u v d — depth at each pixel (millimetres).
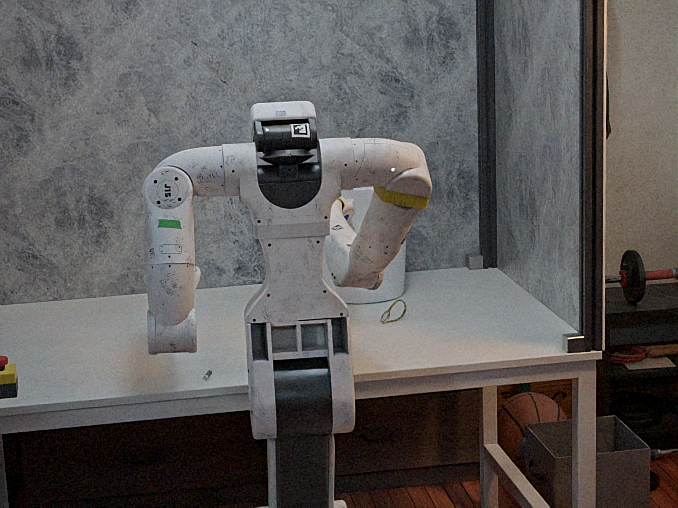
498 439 4302
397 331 3313
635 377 4392
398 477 4245
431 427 4171
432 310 3479
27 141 3607
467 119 3808
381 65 3731
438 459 4198
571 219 3238
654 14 4480
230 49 3649
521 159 3580
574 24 3116
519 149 3590
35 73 3573
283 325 2685
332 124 3742
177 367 3106
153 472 4069
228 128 3694
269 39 3662
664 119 4563
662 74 4528
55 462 4017
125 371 3092
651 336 4727
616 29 4471
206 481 4100
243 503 4186
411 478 4252
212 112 3677
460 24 3746
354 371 3030
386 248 2790
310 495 2868
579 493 3185
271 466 2816
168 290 2593
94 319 3517
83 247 3693
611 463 3756
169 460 4069
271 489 2856
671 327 4731
